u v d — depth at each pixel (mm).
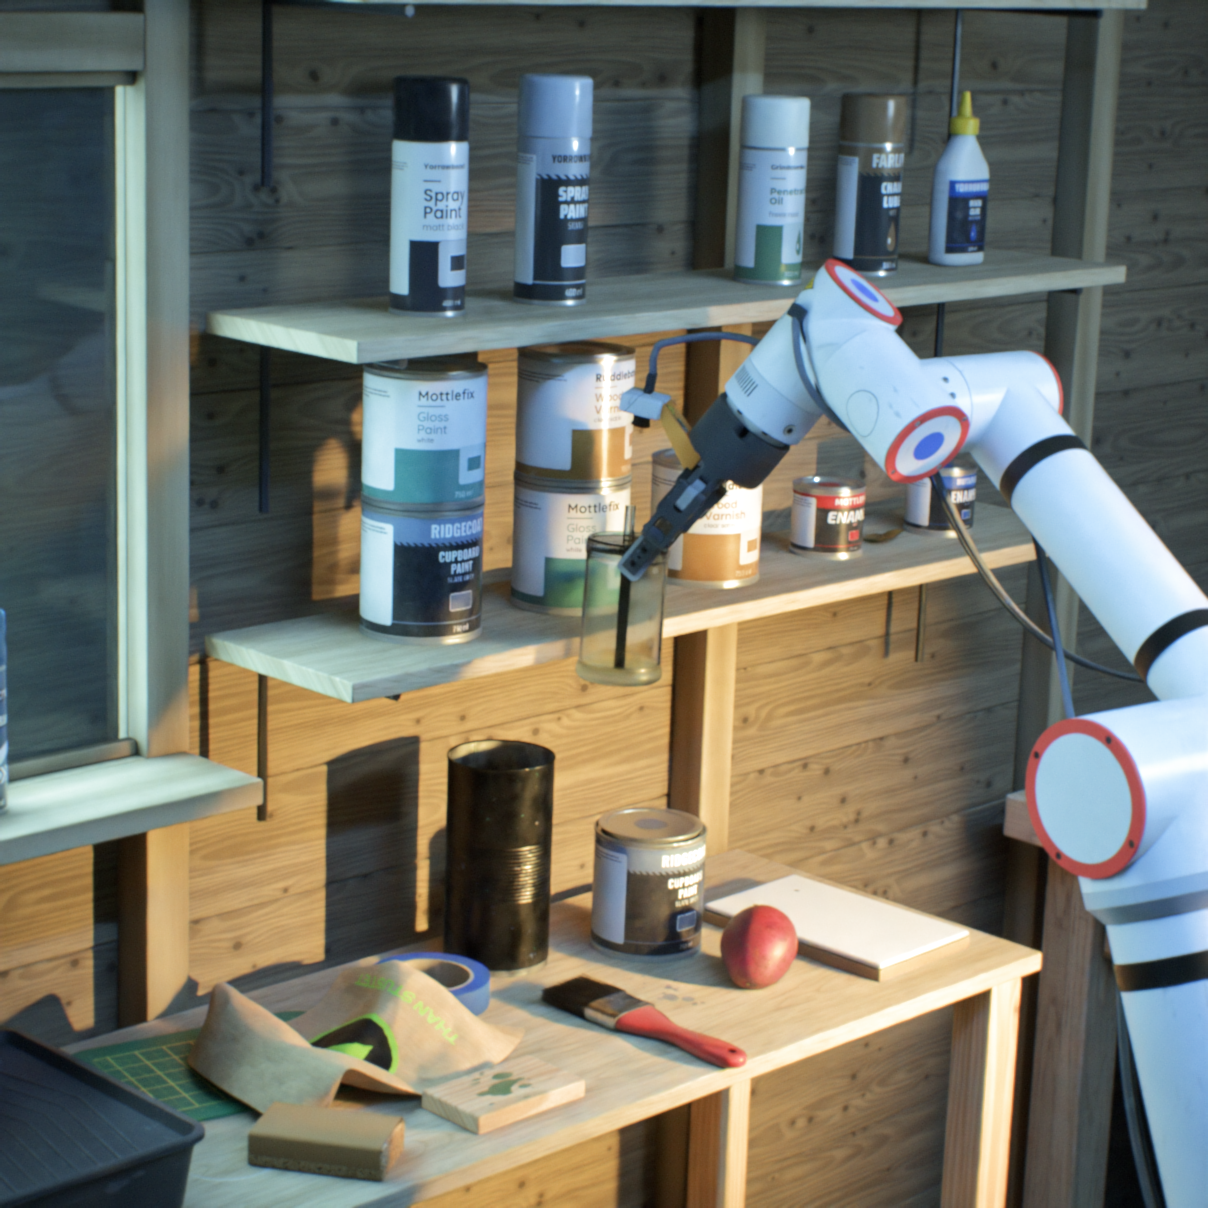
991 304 3209
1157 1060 2025
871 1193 3375
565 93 2447
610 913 2668
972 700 3328
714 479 2368
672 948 2668
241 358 2474
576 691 2852
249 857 2589
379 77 2522
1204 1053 2008
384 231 2560
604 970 2642
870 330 2297
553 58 2665
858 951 2663
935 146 3086
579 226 2484
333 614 2532
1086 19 3189
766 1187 3228
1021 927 3439
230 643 2421
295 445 2535
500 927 2603
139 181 2319
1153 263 3417
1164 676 2178
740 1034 2501
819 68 2929
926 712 3270
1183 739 2032
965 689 3314
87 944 2478
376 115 2528
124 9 2300
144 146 2307
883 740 3223
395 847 2716
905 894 3308
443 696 2723
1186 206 3443
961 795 3349
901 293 2706
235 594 2519
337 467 2574
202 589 2492
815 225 2972
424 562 2418
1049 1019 3355
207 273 2430
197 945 2566
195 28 2373
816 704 3125
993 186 3170
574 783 2876
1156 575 2204
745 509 2679
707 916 2775
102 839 2272
